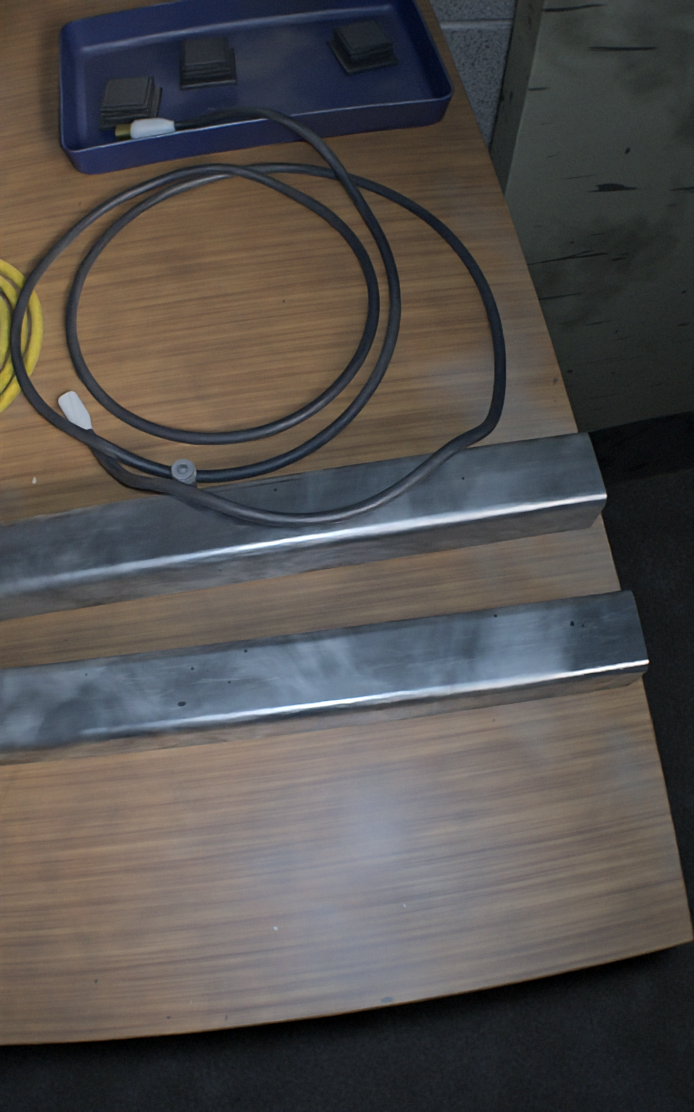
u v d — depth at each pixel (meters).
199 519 0.420
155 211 0.529
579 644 0.398
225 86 0.563
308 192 0.531
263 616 0.444
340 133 0.540
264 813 0.413
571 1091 1.149
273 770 0.420
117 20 0.563
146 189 0.529
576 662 0.395
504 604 0.445
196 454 0.473
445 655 0.397
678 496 1.445
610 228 0.806
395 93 0.559
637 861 0.402
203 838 0.410
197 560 0.415
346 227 0.514
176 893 0.402
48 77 0.575
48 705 0.392
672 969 1.202
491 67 0.823
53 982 0.388
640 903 0.396
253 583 0.450
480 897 0.399
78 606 0.439
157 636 0.442
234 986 0.388
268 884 0.403
